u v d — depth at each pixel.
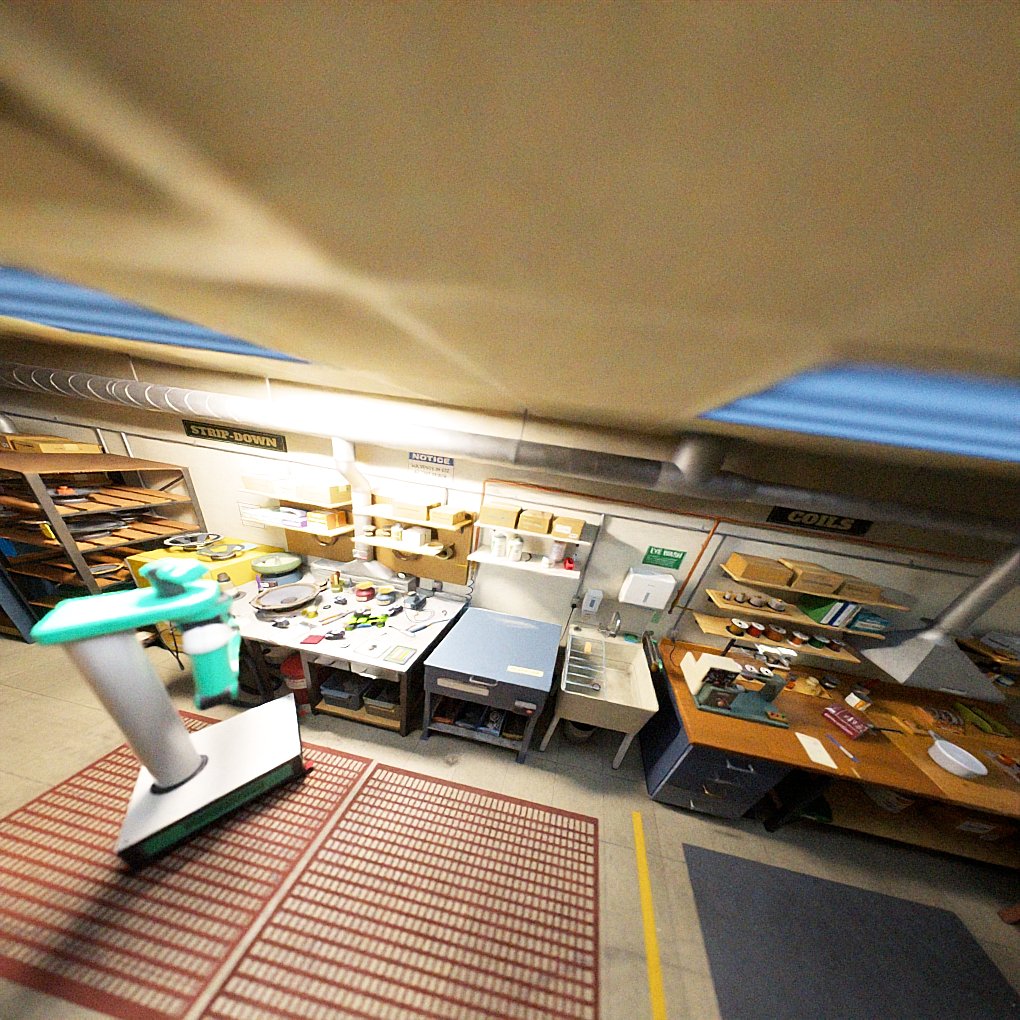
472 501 1.751
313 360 0.850
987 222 0.157
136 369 1.727
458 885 1.160
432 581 2.044
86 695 1.648
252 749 1.330
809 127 0.127
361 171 0.185
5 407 1.980
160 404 1.472
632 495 1.596
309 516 1.701
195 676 0.991
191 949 0.941
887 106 0.117
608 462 1.266
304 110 0.153
